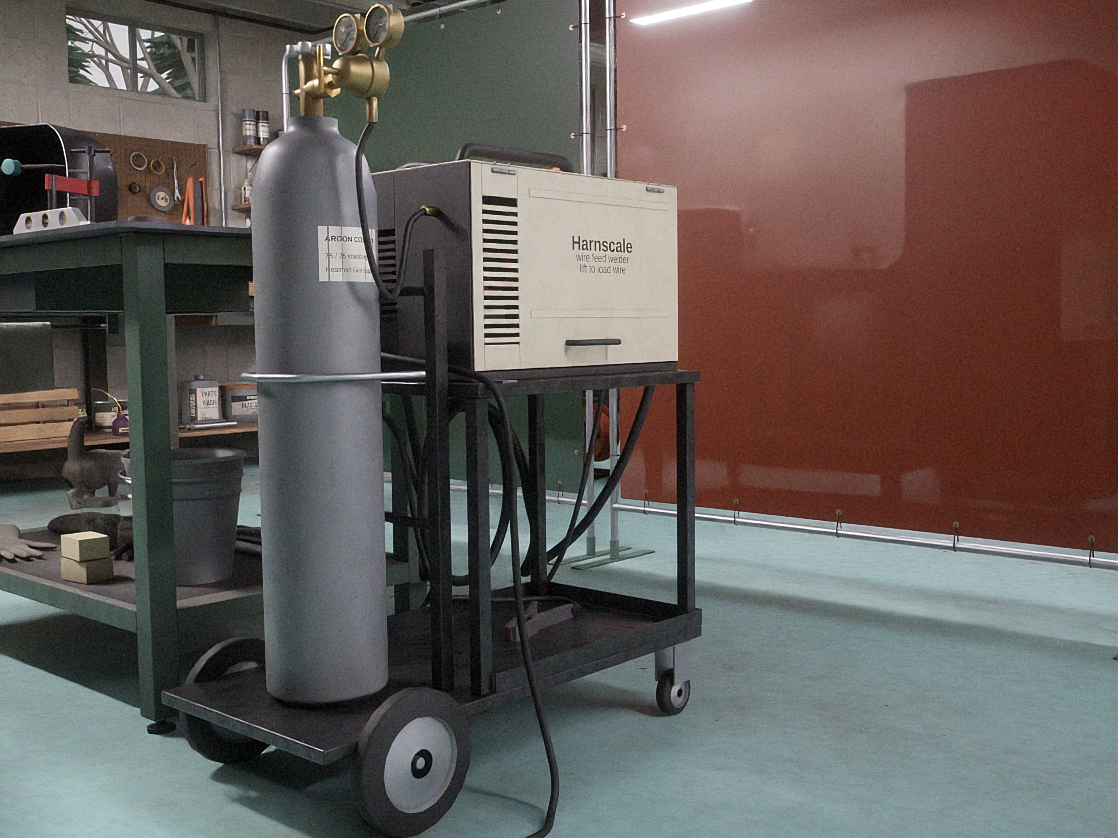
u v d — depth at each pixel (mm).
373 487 1720
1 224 2836
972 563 3402
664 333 2104
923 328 2825
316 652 1686
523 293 1835
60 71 5638
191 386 5871
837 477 3003
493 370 1842
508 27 3653
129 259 1991
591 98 8462
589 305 1951
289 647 1693
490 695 1754
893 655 2476
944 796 1739
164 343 2019
